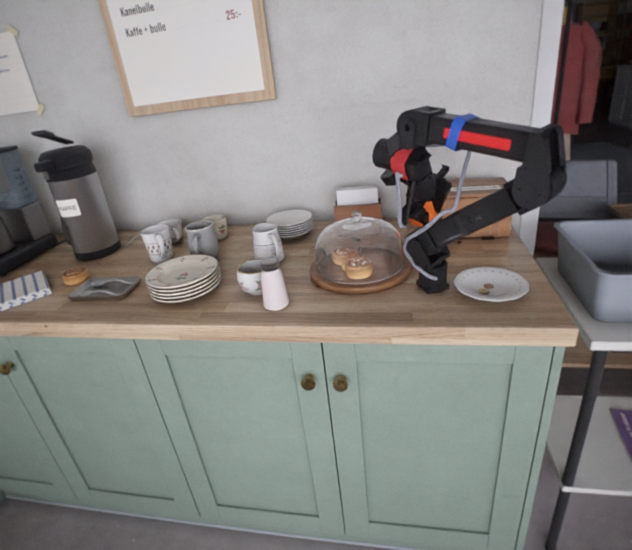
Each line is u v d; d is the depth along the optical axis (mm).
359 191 1221
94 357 1072
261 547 1358
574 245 984
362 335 828
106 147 1420
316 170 1325
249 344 944
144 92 1292
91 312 1003
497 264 985
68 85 1342
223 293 1013
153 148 1390
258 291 963
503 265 977
